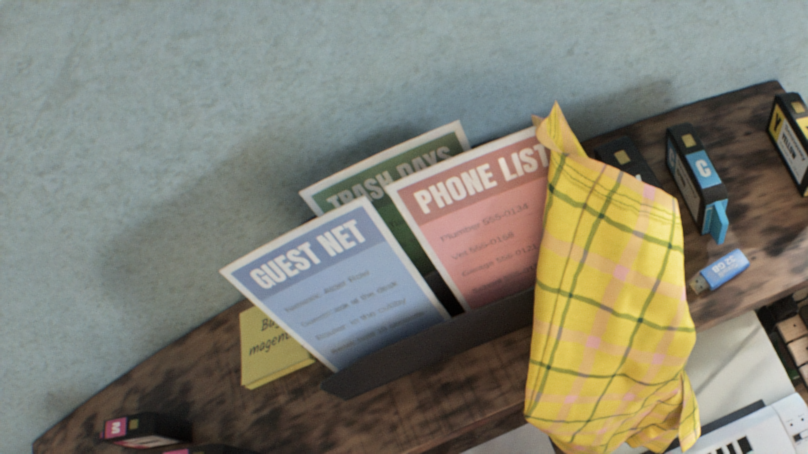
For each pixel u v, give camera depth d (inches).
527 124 16.73
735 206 17.79
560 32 13.71
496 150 11.32
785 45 17.83
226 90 9.92
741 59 17.80
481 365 16.26
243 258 10.43
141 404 15.81
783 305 39.33
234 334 16.58
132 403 15.81
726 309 16.76
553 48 14.17
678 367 17.28
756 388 35.47
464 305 15.24
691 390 21.86
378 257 12.39
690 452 31.52
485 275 14.58
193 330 16.64
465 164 11.28
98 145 8.58
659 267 14.66
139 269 12.78
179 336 16.66
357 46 11.05
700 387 35.49
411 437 15.63
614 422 20.15
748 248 17.35
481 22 12.23
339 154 13.95
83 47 6.38
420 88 13.32
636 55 15.78
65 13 5.45
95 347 14.04
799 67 19.38
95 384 15.57
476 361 16.30
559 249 13.13
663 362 16.82
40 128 6.94
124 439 13.52
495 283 15.01
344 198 11.59
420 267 14.62
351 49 11.03
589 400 17.33
